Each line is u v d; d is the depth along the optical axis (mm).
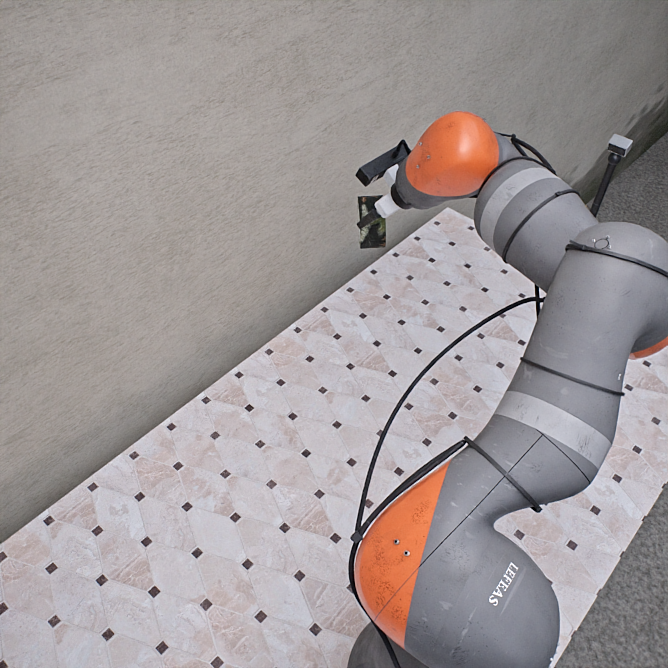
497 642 662
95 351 1200
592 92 2452
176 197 1151
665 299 737
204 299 1359
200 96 1074
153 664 1028
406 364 1464
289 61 1184
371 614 738
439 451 1311
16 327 1039
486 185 933
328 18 1202
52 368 1142
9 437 1151
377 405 1384
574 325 725
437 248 1744
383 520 759
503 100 1923
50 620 1069
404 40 1410
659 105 3273
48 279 1037
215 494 1233
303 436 1326
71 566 1131
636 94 2883
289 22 1135
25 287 1013
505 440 736
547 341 747
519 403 751
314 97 1287
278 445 1310
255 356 1468
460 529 711
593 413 720
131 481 1246
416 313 1575
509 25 1717
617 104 2755
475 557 697
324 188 1474
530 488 718
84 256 1067
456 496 726
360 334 1523
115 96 956
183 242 1224
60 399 1197
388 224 1791
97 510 1204
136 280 1184
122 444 1409
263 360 1461
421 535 717
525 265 904
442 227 1806
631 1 2269
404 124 1586
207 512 1207
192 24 991
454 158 998
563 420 719
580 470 720
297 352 1480
